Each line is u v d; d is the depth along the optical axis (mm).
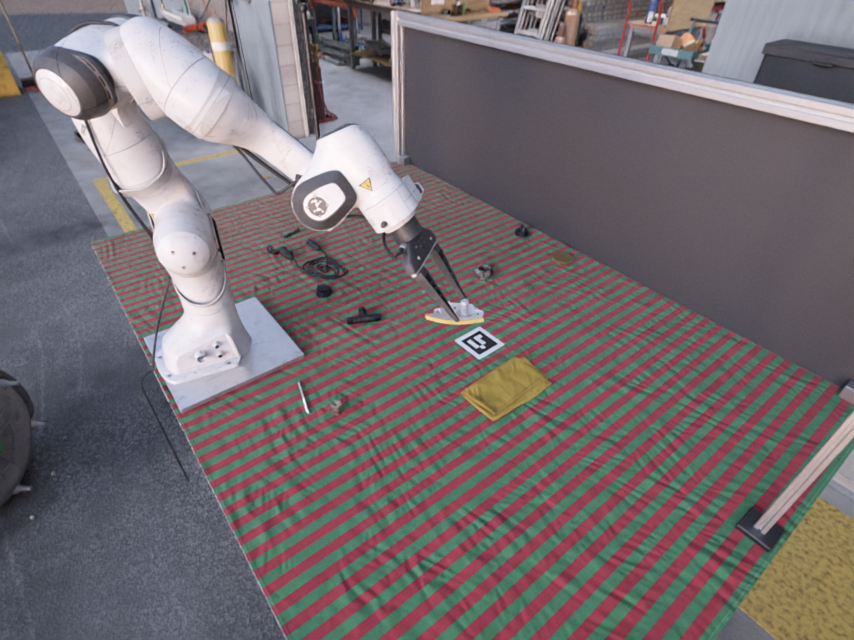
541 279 1526
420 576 827
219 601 1525
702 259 1332
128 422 2059
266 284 1482
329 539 874
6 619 1477
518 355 1255
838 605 1541
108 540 1668
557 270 1567
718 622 779
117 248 1630
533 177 1693
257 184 3931
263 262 1577
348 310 1390
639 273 1504
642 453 1027
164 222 946
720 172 1214
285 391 1147
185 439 1997
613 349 1279
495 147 1781
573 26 6734
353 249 1649
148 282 1481
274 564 839
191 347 1129
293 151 872
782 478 985
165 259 938
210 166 4203
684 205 1315
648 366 1231
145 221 3424
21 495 1793
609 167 1449
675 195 1325
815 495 957
